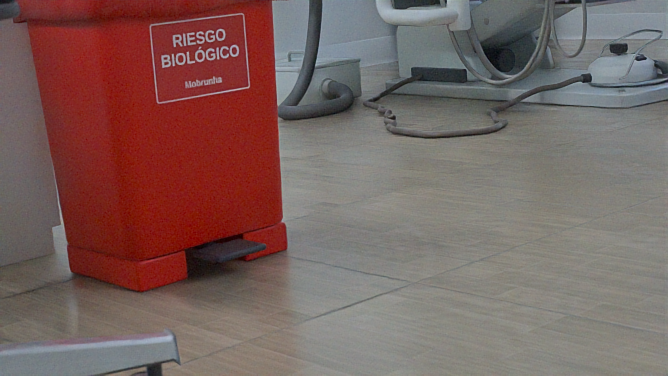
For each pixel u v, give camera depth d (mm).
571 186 2023
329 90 3433
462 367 1203
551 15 2688
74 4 1507
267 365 1262
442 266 1591
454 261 1610
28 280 1714
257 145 1684
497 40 3488
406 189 2123
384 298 1468
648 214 1775
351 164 2426
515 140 2538
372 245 1739
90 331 1439
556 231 1724
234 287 1579
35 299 1607
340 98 3256
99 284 1656
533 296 1421
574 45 4604
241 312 1463
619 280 1453
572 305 1372
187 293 1571
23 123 1817
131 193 1561
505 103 3015
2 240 1812
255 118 1676
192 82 1595
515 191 2023
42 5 1571
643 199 1877
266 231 1723
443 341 1288
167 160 1584
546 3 2731
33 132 1830
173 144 1588
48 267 1782
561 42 4783
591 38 4819
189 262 1736
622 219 1759
